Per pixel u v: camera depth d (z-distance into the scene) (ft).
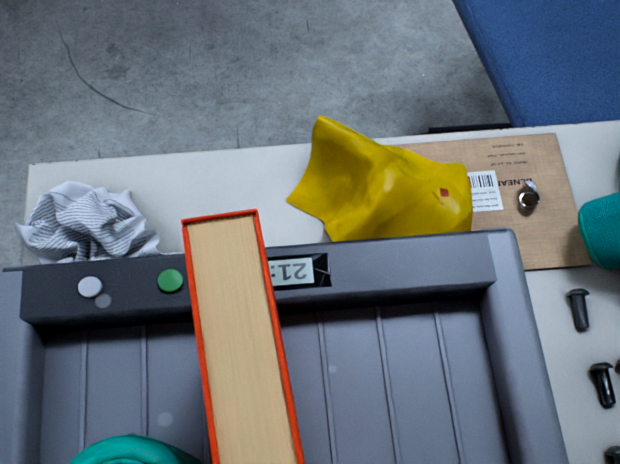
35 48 5.753
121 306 1.619
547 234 2.424
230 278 1.043
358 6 5.895
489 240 1.676
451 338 1.683
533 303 2.341
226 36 5.784
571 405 2.209
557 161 2.537
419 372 1.651
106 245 2.315
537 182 2.504
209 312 1.023
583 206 2.293
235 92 5.566
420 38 5.758
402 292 1.632
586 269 2.387
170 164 2.561
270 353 0.998
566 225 2.437
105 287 1.638
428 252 1.665
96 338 1.690
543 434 1.498
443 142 2.572
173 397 1.633
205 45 5.750
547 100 3.709
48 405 1.629
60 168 2.559
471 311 1.709
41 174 2.550
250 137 5.402
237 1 5.927
